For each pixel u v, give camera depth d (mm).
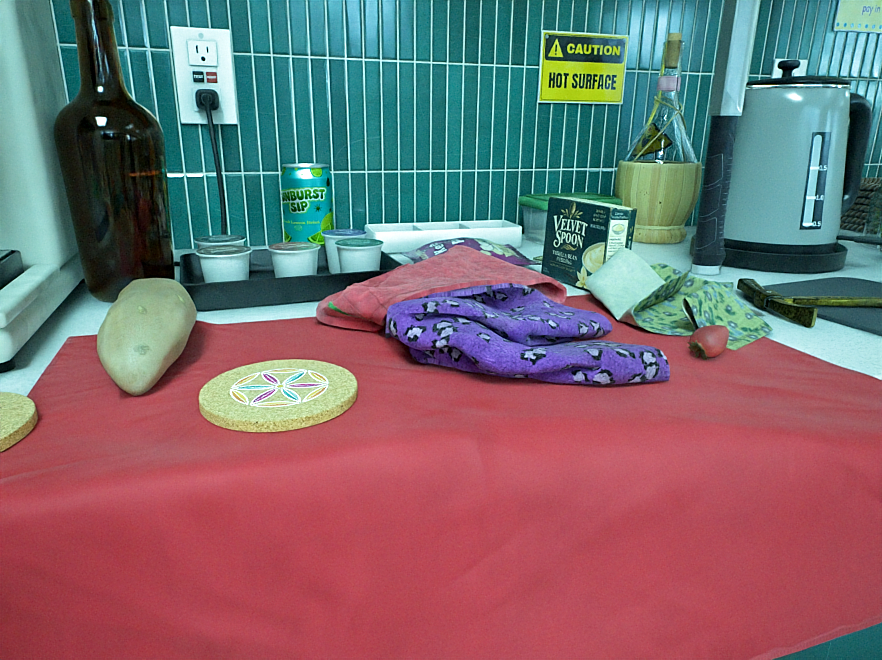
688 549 336
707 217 712
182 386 403
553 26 925
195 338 488
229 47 795
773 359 462
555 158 987
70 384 404
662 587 335
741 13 652
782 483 334
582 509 336
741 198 762
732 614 330
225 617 304
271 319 547
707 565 335
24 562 278
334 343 486
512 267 602
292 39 820
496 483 333
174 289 444
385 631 321
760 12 1028
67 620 287
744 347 486
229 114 817
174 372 425
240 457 314
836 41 1091
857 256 846
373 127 884
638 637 331
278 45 816
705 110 1048
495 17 895
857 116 801
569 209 667
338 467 318
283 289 583
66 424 351
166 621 298
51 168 547
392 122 891
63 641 288
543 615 333
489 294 519
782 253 748
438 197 944
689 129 1049
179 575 297
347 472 319
